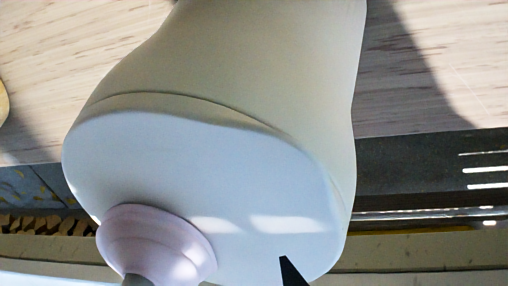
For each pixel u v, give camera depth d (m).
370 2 0.199
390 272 0.325
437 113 0.228
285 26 0.152
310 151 0.121
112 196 0.156
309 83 0.140
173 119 0.124
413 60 0.212
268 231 0.147
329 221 0.136
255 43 0.141
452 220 1.346
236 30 0.144
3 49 0.273
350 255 0.342
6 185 2.220
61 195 2.134
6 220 2.265
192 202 0.147
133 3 0.229
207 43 0.138
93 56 0.259
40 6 0.244
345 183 0.140
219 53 0.135
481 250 0.305
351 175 0.144
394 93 0.227
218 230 0.154
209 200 0.144
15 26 0.258
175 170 0.138
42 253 0.469
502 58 0.199
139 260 0.152
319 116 0.136
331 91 0.147
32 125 0.317
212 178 0.136
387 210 1.378
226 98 0.126
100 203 0.161
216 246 0.160
